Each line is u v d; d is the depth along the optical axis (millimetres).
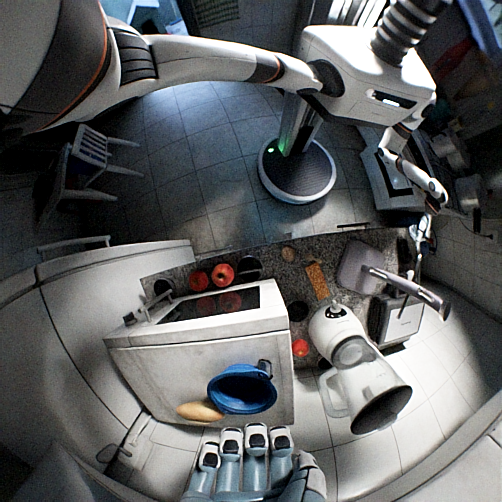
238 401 318
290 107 328
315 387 519
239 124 904
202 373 332
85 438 256
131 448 358
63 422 215
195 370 332
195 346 307
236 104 799
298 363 605
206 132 966
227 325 281
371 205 969
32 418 111
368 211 997
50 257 1046
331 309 442
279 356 286
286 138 584
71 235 1304
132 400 503
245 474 80
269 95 689
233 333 285
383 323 402
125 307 586
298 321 512
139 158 1105
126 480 252
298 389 537
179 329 305
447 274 544
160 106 820
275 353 285
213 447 79
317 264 453
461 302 320
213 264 520
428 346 380
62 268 337
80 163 590
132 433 463
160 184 1194
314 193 852
